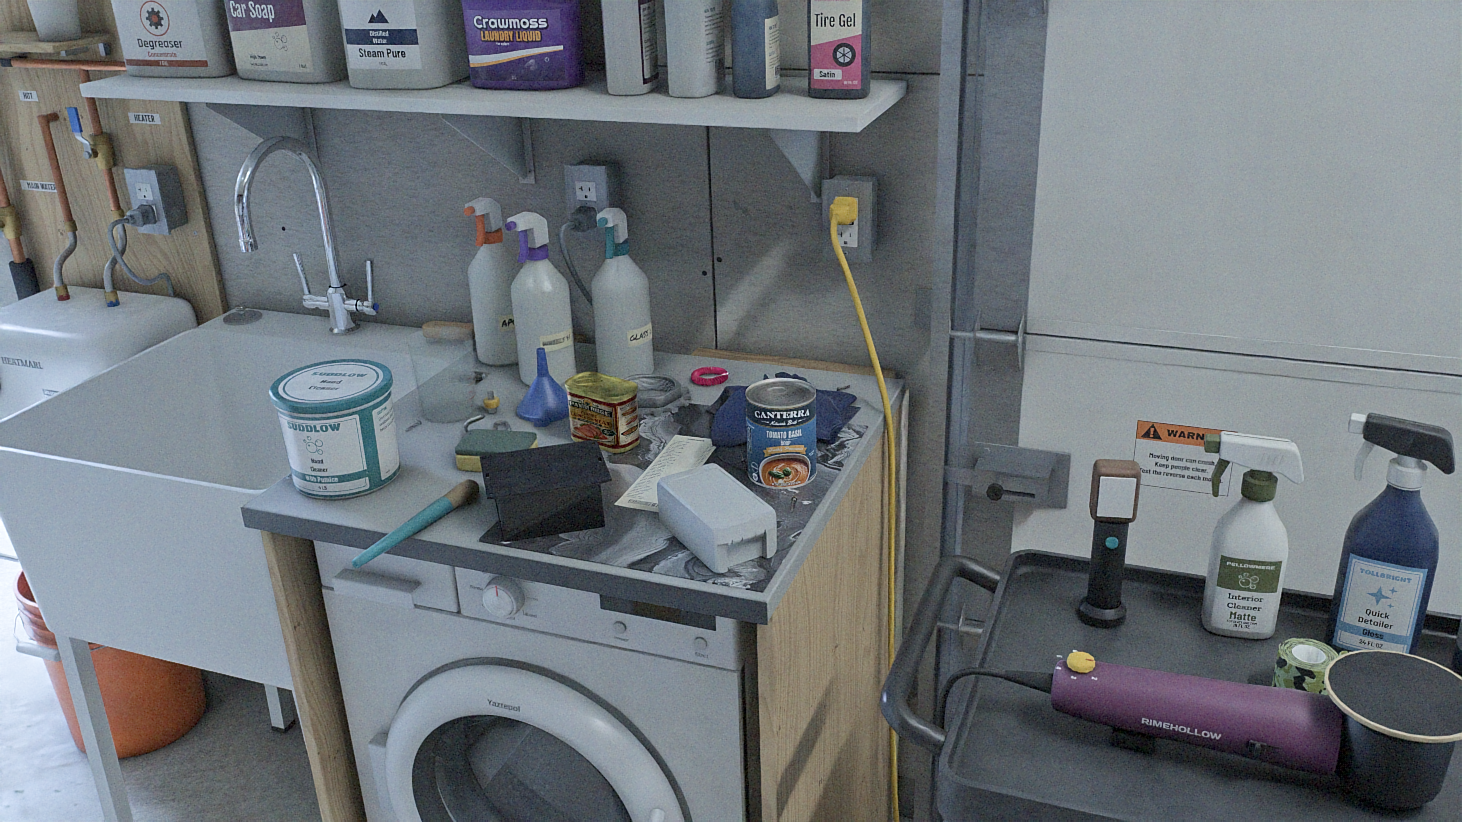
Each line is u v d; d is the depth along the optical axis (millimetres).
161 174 2217
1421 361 1592
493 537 1488
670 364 1961
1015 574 1487
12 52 2282
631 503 1551
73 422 2019
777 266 1921
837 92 1622
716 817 1600
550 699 1575
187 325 2325
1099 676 1190
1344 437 1665
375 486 1604
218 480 2321
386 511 1560
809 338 1950
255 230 2264
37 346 2177
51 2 2076
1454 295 1549
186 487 1702
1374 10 1459
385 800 1780
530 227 1806
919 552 2032
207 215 2285
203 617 1820
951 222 1684
